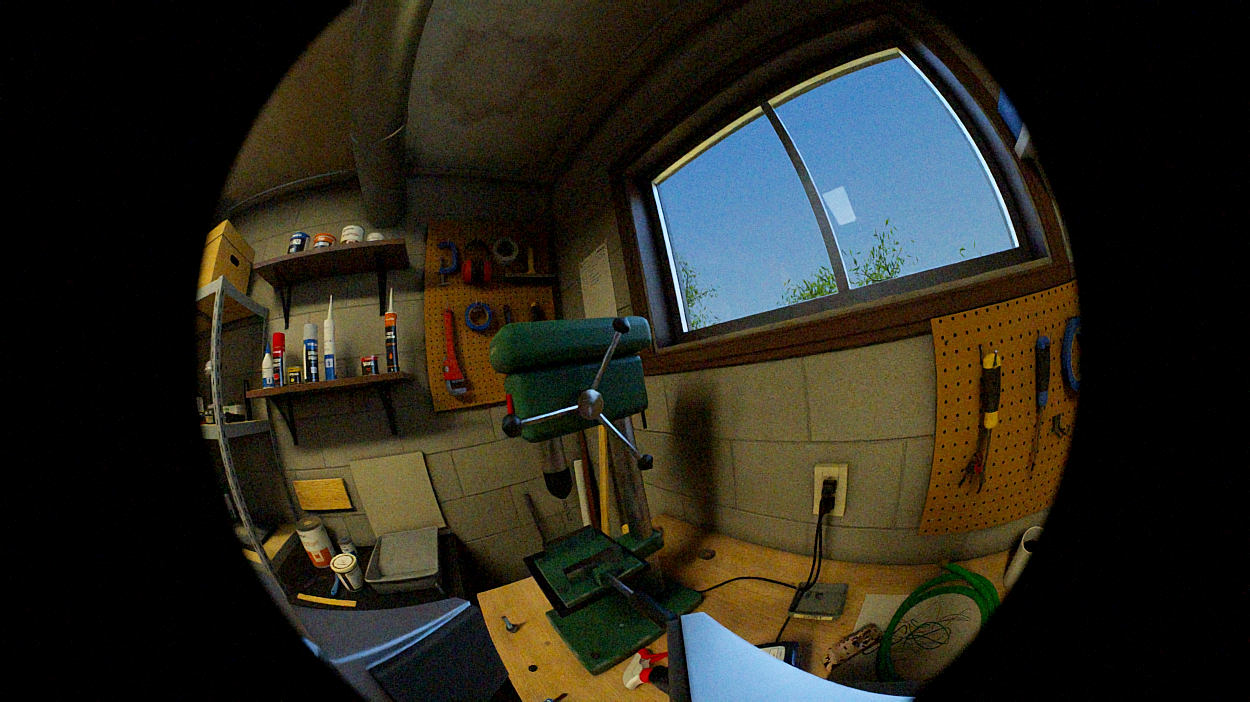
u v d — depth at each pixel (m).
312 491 0.378
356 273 0.664
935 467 0.230
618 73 0.664
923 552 0.210
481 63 0.456
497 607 0.384
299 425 0.416
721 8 0.361
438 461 0.807
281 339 0.346
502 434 0.996
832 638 0.181
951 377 0.222
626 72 0.664
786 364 0.491
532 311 1.113
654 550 0.425
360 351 0.666
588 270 1.036
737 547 0.554
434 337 0.860
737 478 0.596
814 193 0.458
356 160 0.386
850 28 0.159
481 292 1.004
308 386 0.388
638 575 0.334
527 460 1.039
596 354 0.391
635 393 0.432
